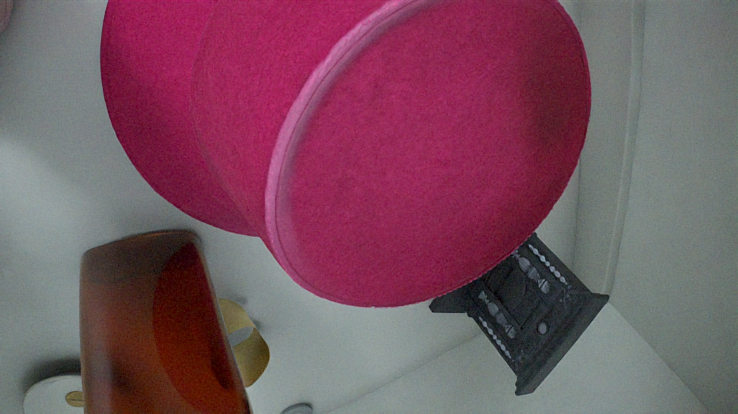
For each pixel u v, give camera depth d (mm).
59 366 366
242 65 190
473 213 243
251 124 181
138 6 235
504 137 225
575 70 218
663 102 362
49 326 341
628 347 534
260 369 412
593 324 570
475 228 250
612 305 579
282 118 166
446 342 578
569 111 233
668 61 335
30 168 272
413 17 168
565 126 238
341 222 211
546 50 208
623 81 375
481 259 267
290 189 185
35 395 351
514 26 192
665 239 432
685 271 419
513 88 212
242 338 436
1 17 186
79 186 295
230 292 400
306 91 160
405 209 224
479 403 537
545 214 266
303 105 162
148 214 330
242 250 381
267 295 418
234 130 193
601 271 540
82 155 285
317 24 167
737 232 334
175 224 343
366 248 228
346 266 228
